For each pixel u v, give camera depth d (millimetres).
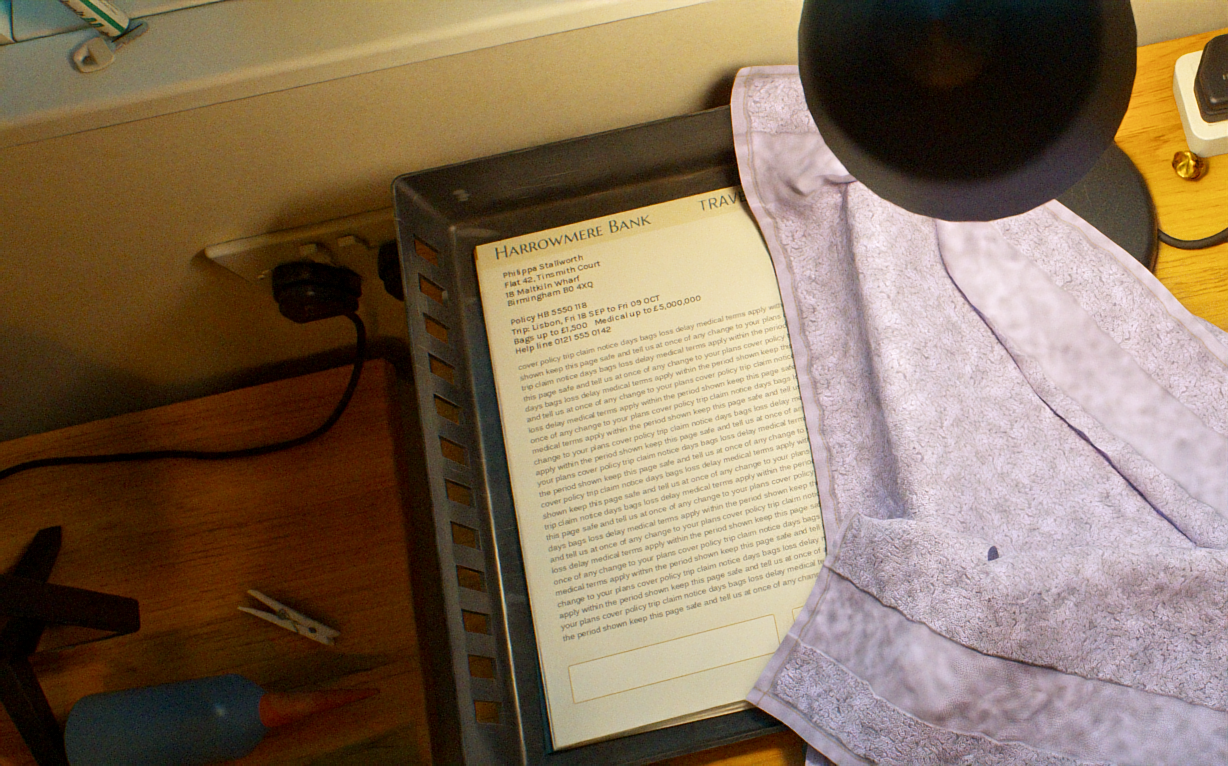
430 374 775
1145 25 926
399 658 1024
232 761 1005
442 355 796
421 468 1117
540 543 794
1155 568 753
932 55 448
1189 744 742
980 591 711
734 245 840
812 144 798
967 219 521
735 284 833
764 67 807
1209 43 830
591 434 810
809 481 804
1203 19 936
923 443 750
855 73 463
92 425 1065
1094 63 478
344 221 912
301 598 1034
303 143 824
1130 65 509
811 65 480
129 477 1055
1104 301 808
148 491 1053
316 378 1075
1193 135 845
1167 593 757
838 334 813
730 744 777
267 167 840
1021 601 718
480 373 824
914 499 745
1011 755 729
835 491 798
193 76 675
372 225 917
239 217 886
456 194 818
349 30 682
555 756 771
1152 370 813
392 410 1075
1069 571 740
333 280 949
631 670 777
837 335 814
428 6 686
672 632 783
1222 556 752
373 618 1031
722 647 781
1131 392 811
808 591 789
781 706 767
